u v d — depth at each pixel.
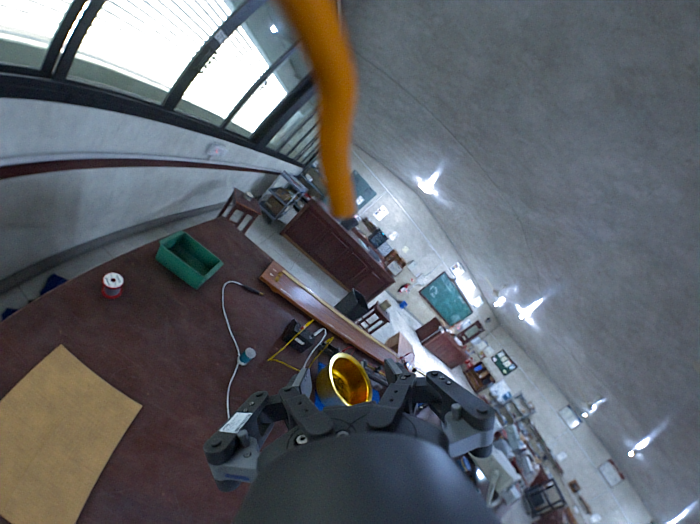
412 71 1.147
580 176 0.847
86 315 0.221
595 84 0.368
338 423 0.078
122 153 0.594
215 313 0.525
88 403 0.148
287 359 0.633
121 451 0.147
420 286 6.893
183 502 0.161
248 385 0.455
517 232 2.330
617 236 0.868
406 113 1.829
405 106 1.706
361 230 5.808
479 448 0.062
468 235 4.293
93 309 0.240
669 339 0.607
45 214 0.339
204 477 0.222
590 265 1.343
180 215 1.556
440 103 1.322
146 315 0.345
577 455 2.944
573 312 2.052
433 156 2.423
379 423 0.066
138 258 0.399
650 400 0.867
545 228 1.727
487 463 0.865
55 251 0.465
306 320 0.882
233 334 0.531
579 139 0.660
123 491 0.105
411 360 2.597
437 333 5.496
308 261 3.497
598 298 1.424
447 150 2.004
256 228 2.776
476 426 0.065
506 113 0.941
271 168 2.829
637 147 0.389
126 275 0.346
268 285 0.812
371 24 0.863
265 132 1.794
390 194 5.370
